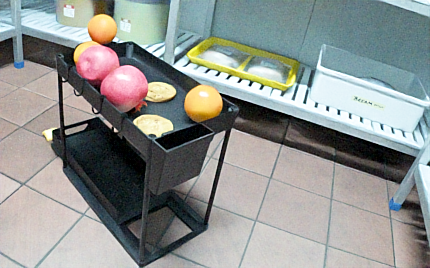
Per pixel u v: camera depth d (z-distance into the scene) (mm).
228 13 1569
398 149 1109
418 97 1195
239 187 1075
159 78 873
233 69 1245
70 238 804
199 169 677
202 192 1028
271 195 1067
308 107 1165
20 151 1023
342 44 1466
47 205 873
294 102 1178
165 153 562
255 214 988
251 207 1010
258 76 1232
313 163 1249
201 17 1619
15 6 1311
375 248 940
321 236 954
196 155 635
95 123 1161
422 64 1384
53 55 1632
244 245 888
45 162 1007
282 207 1030
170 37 1189
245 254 862
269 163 1204
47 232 803
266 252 877
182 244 853
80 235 818
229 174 1120
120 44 921
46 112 1224
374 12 1360
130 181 994
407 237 994
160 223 901
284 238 927
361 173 1250
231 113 712
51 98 1310
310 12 1450
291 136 1379
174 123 713
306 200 1074
